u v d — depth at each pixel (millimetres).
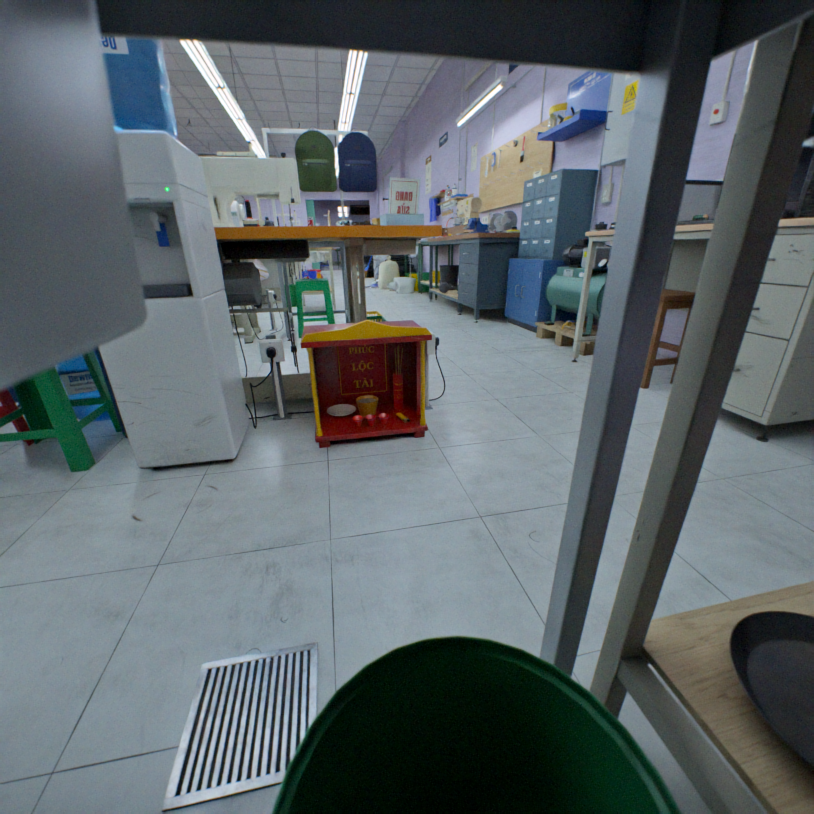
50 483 1213
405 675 370
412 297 5729
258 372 2302
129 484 1203
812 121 1400
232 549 933
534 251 3205
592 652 679
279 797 263
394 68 5978
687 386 340
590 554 409
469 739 409
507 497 1110
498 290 3670
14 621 751
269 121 8321
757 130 265
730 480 1167
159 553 923
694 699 406
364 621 746
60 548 941
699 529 968
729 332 310
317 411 1351
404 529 991
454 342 2947
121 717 592
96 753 548
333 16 229
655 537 391
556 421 1587
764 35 223
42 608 779
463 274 3892
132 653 690
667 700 417
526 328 3361
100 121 150
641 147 277
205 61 3849
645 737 557
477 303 3639
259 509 1077
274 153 10077
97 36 151
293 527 1005
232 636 720
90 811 489
